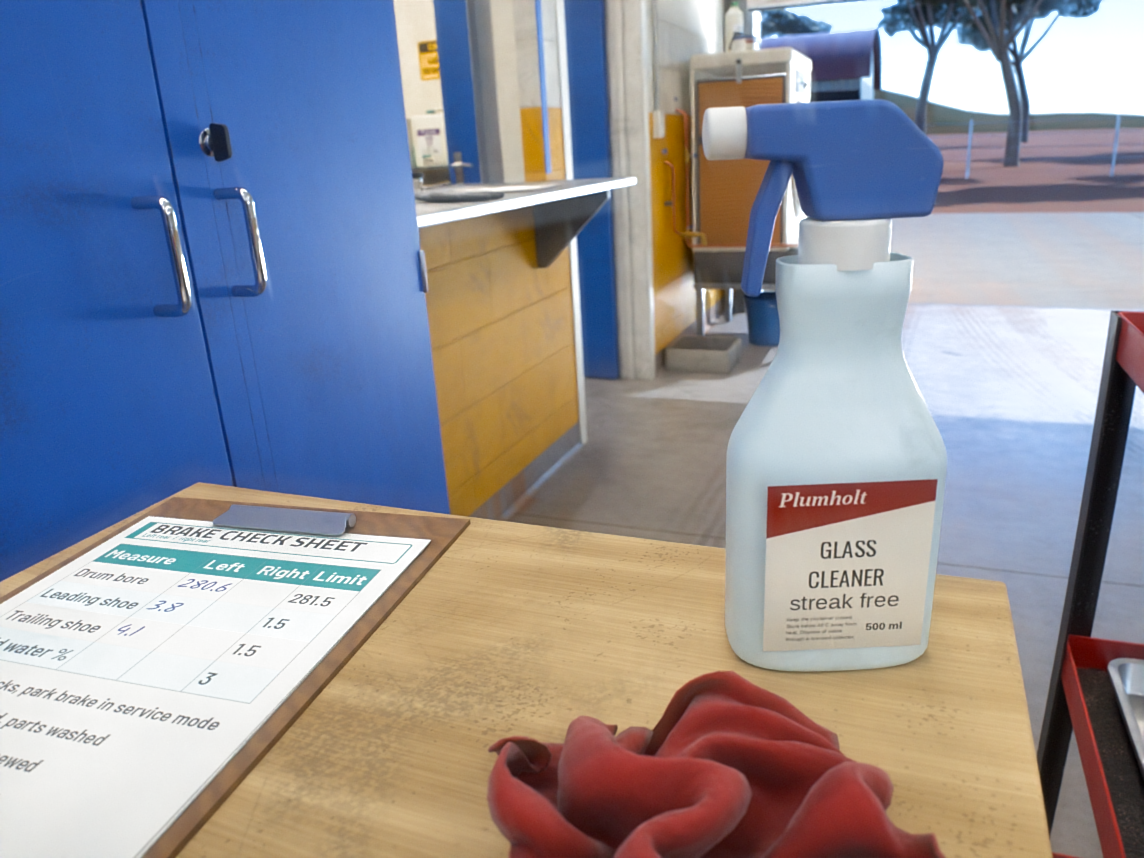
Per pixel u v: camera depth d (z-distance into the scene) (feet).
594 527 8.037
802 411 1.068
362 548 1.596
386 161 3.600
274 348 3.043
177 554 1.614
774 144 0.981
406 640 1.315
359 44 3.358
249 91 2.822
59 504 2.278
